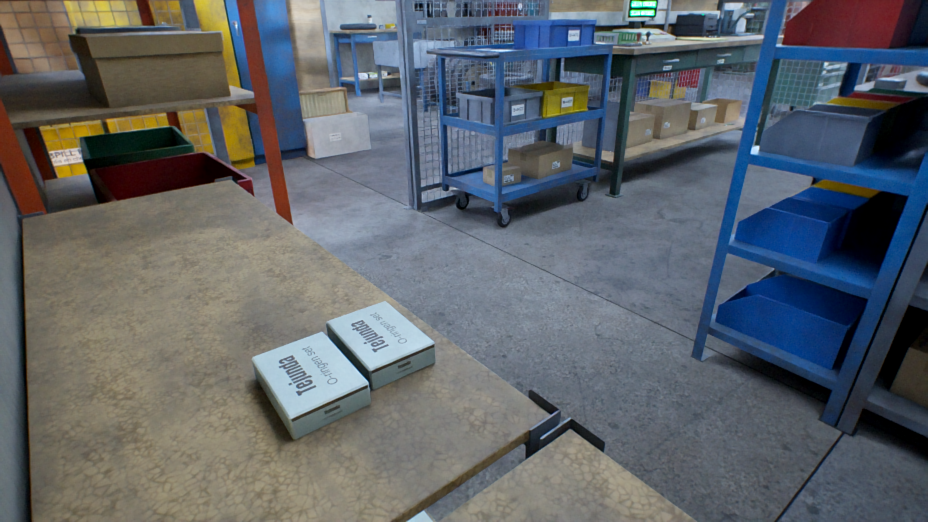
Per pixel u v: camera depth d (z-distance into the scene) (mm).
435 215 3036
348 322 515
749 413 1510
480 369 484
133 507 351
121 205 924
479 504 350
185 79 1092
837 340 1429
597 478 369
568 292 2179
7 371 468
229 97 1137
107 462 387
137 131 1831
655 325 1941
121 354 512
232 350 516
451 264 2438
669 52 3138
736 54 3667
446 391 456
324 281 648
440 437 406
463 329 1933
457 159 4205
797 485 1277
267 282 648
